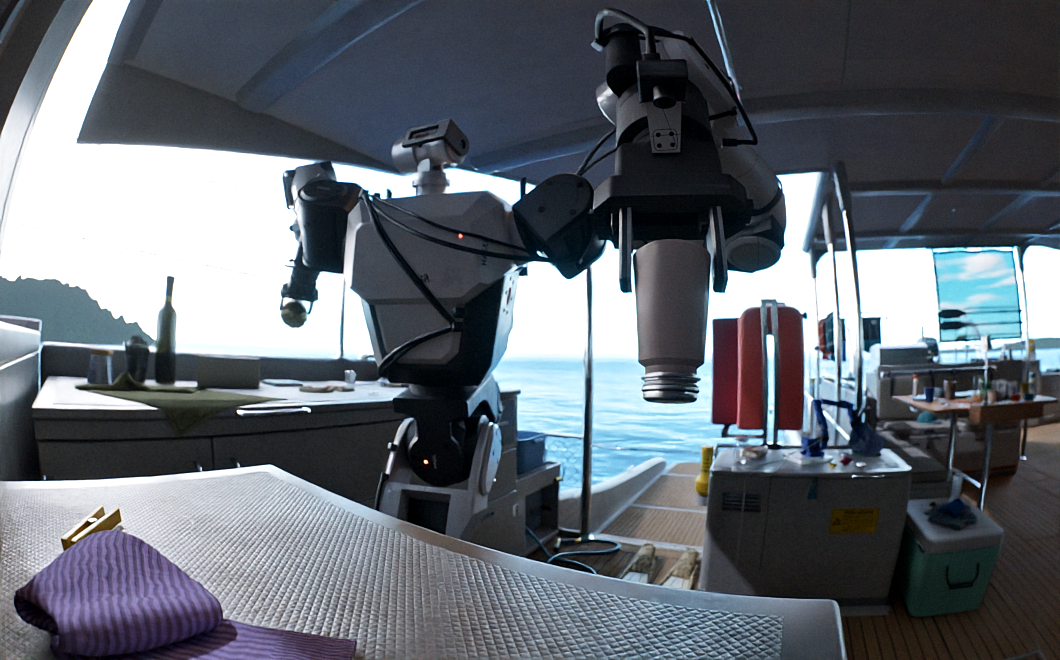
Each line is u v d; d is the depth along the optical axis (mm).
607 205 320
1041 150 1063
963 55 805
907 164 1669
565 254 660
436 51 1234
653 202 310
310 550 239
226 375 1075
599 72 1364
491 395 824
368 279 619
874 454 1474
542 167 2192
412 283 612
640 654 153
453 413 674
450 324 610
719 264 284
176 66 1013
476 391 724
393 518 324
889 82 1106
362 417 1028
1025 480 1787
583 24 1115
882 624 1052
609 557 2087
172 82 1076
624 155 331
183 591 130
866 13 826
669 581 1755
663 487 5717
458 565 246
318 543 252
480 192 616
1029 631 546
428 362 645
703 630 166
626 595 211
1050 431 2645
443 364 646
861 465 1360
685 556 1900
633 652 155
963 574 923
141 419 559
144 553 138
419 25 1097
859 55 1021
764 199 483
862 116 1372
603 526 4360
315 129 1664
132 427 536
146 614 97
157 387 790
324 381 1683
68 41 240
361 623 168
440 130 605
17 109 159
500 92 1501
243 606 156
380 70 1308
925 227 2524
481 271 601
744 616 172
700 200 300
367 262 616
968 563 921
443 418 677
